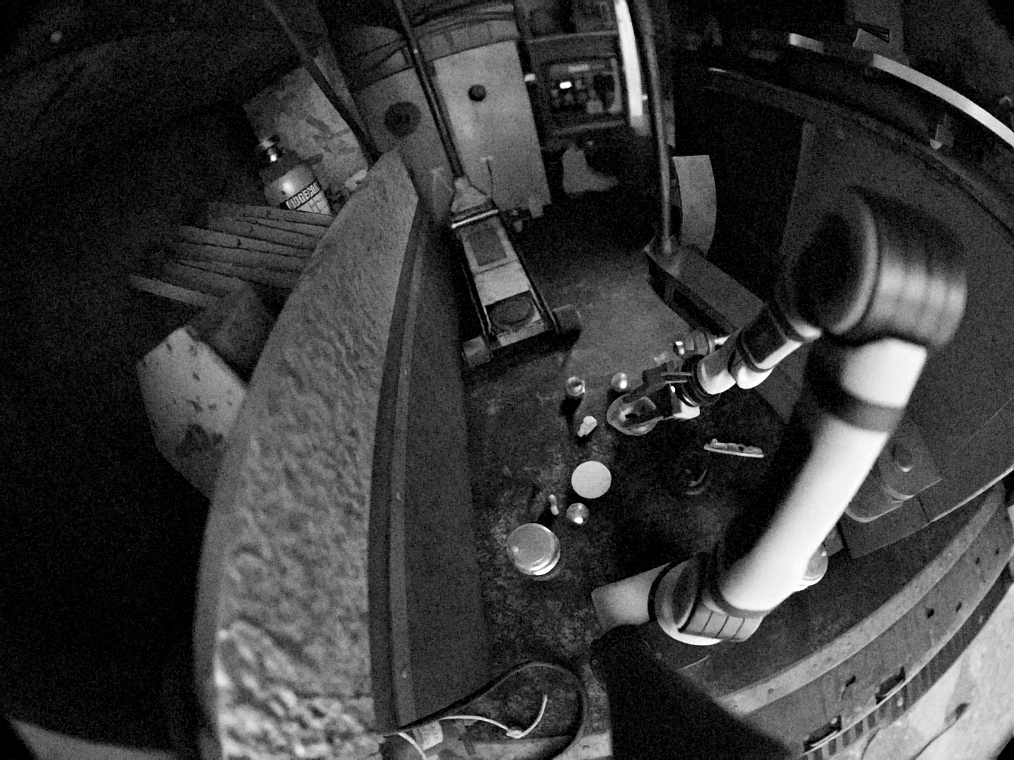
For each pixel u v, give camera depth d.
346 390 0.257
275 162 0.379
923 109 0.113
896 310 0.077
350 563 0.198
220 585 0.100
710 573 0.221
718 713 0.062
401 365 0.503
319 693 0.119
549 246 1.172
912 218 0.063
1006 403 0.098
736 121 0.425
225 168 0.388
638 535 0.567
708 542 0.523
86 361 0.167
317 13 0.278
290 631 0.125
